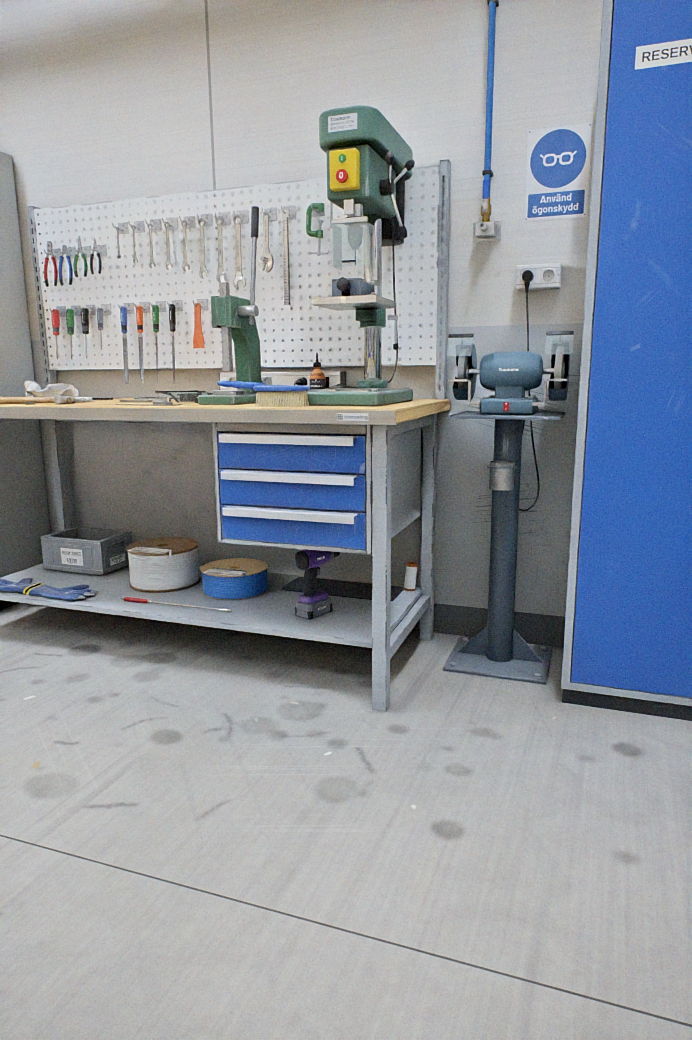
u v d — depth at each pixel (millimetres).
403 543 2658
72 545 2787
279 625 2217
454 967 1172
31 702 2140
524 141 2238
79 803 1631
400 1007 1099
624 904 1308
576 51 2139
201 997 1120
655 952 1199
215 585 2474
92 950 1213
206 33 2517
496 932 1245
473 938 1232
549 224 2263
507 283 2343
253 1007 1101
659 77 1696
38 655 2500
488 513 2523
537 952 1201
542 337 2339
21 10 2750
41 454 3143
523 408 2150
